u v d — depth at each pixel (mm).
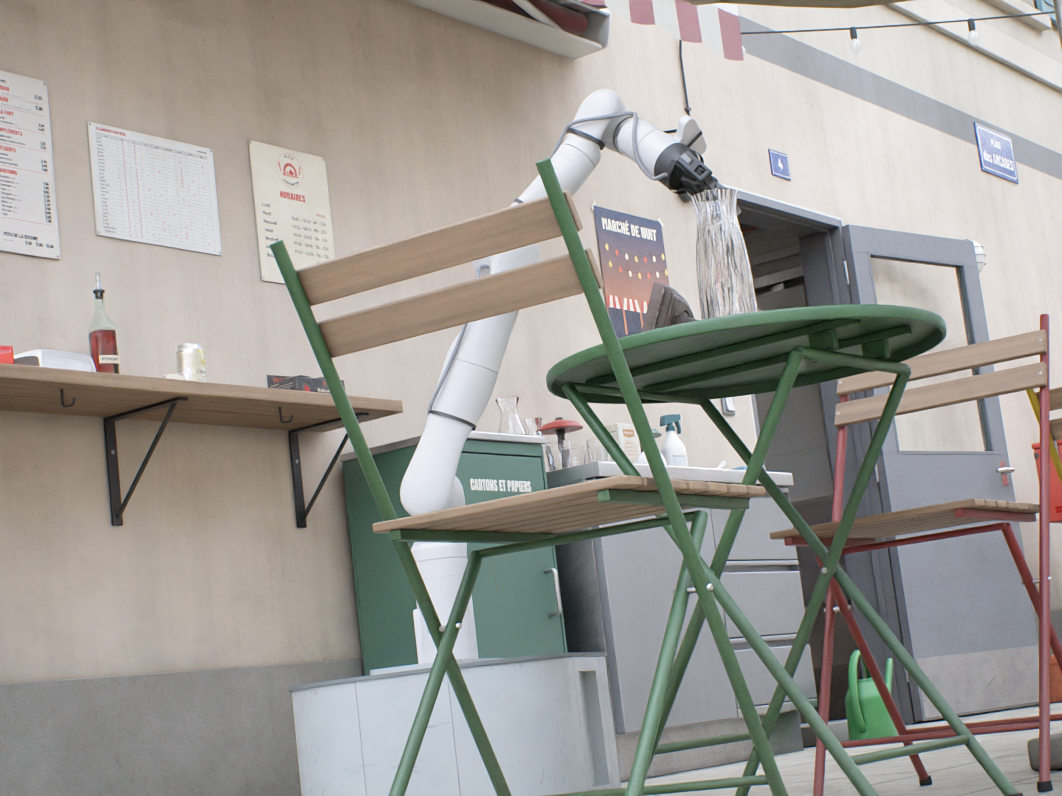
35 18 4647
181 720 4558
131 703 4447
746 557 5905
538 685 2865
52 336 4493
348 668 5054
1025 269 9573
